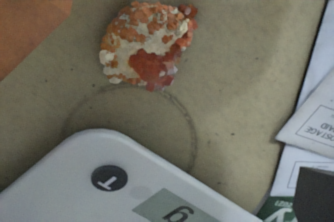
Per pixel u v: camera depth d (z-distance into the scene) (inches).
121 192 10.81
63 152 10.04
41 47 9.37
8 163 11.11
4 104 10.13
